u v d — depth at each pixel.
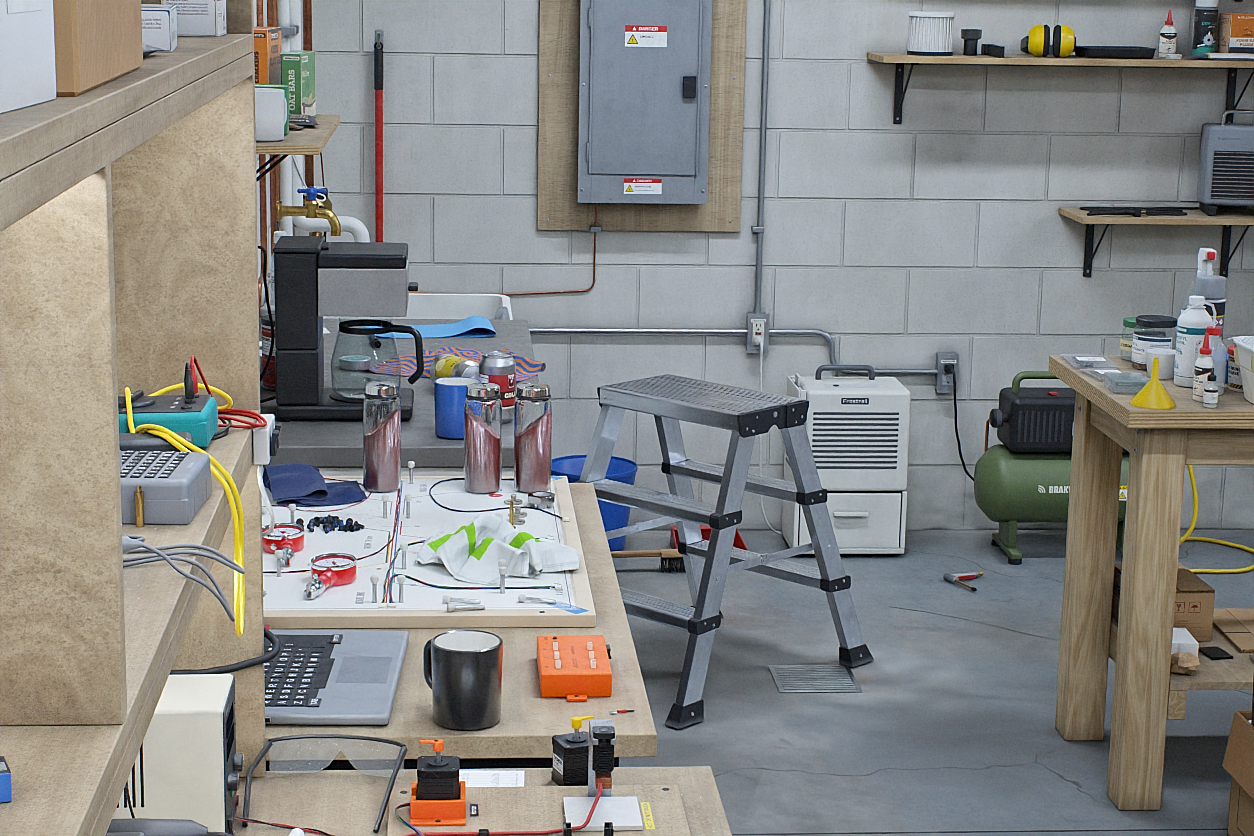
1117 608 4.917
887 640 5.669
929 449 6.710
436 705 2.496
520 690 2.628
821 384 6.414
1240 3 6.498
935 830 4.444
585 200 6.356
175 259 2.216
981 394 6.687
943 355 6.604
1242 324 6.704
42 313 1.284
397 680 2.621
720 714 5.094
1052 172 6.561
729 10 6.369
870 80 6.462
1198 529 6.835
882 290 6.595
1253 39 6.420
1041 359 6.678
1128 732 4.529
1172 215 6.419
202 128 2.191
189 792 2.117
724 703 5.169
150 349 2.233
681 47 6.279
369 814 2.245
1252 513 6.833
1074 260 6.622
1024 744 4.937
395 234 6.449
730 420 5.058
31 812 1.205
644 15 6.253
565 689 2.603
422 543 3.199
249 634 2.304
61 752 1.294
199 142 2.194
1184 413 4.343
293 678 2.607
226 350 2.239
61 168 1.126
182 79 1.621
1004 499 6.362
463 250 6.473
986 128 6.517
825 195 6.522
